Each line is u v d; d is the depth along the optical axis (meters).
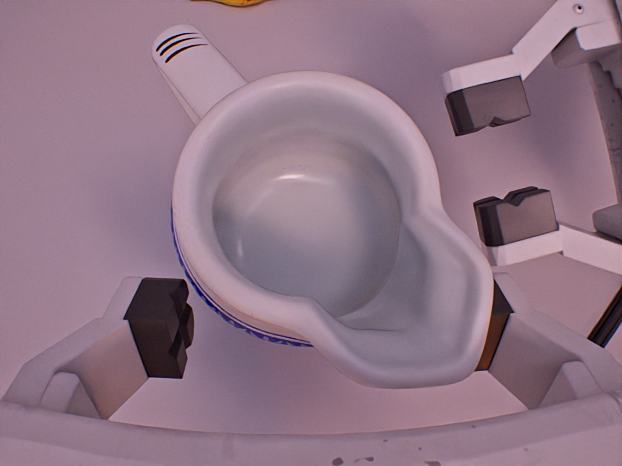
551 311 0.411
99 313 0.370
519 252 0.087
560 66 0.092
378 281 0.143
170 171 0.365
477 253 0.075
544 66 0.387
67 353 0.066
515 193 0.095
